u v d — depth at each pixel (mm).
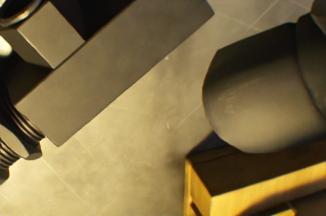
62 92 184
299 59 59
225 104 69
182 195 263
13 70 199
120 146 238
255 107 65
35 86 181
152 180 253
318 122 60
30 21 169
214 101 71
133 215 263
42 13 169
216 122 72
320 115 60
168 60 220
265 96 63
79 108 189
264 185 227
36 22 170
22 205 243
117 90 189
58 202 247
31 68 190
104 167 242
